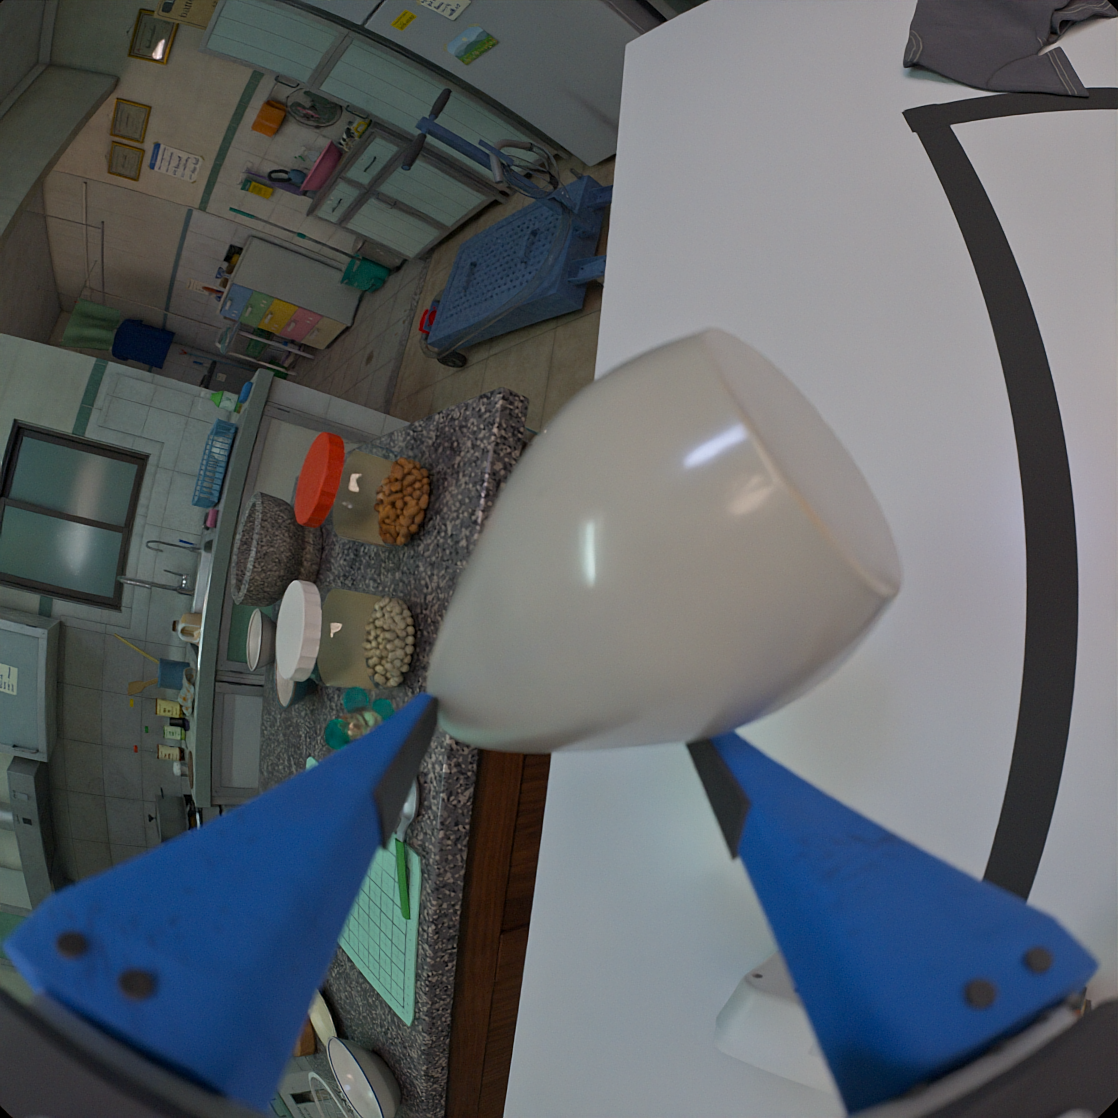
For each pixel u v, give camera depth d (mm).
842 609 64
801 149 276
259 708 1701
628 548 67
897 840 60
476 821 436
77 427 1586
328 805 71
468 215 2402
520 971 464
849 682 222
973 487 191
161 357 4301
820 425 91
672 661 69
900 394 223
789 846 65
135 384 1762
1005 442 179
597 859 303
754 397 70
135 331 4053
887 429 227
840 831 66
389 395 2751
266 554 605
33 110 931
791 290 277
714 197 331
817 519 59
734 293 308
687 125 364
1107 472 138
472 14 1045
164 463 1891
